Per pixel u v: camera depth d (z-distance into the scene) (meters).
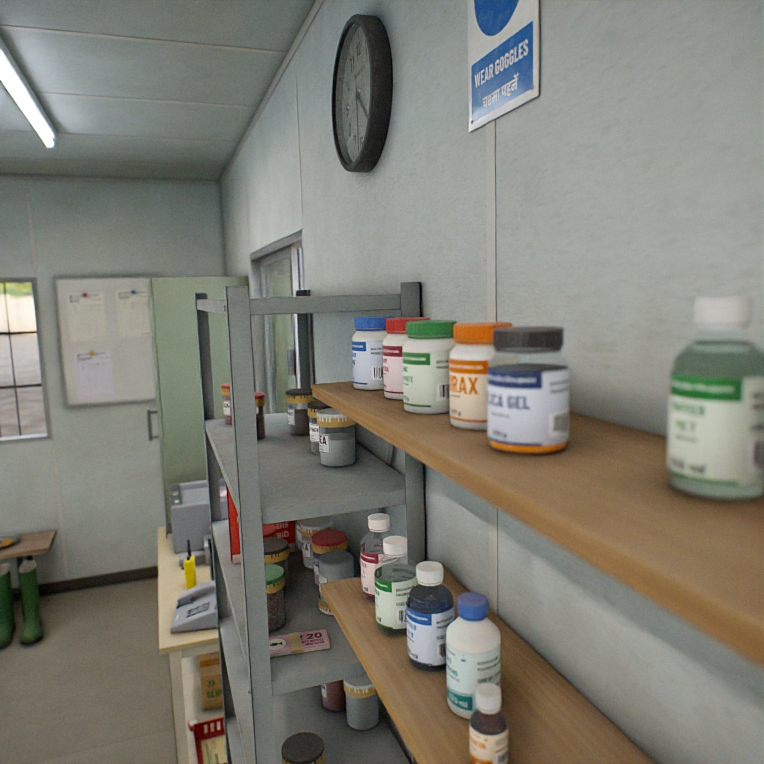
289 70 2.006
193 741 2.405
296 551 1.710
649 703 0.658
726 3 0.512
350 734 1.458
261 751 1.138
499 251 0.876
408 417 0.727
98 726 2.775
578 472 0.491
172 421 3.161
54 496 3.990
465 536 1.044
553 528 0.404
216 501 1.956
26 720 2.829
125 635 3.526
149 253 4.006
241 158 3.142
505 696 0.758
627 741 0.677
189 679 2.799
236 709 1.559
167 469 3.180
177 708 2.088
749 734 0.543
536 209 0.785
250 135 2.827
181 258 4.072
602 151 0.664
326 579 1.358
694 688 0.598
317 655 1.213
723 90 0.520
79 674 3.169
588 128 0.682
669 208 0.584
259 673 1.120
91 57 1.981
